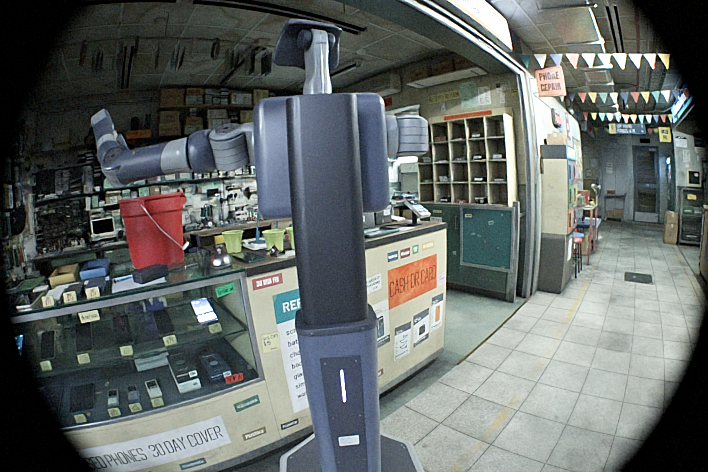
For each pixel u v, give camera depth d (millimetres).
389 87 3597
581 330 1966
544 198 2779
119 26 1495
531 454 987
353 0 1461
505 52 2170
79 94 2461
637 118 4841
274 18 2166
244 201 4292
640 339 1562
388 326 1537
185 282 892
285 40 701
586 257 3827
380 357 1521
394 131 736
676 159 3661
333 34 741
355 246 584
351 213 574
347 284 591
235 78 3527
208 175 3691
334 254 580
